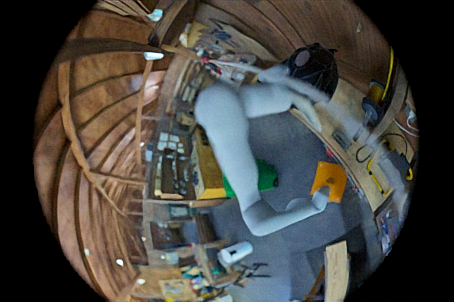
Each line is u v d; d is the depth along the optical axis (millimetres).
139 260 2099
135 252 2348
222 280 1285
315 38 288
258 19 428
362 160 310
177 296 585
